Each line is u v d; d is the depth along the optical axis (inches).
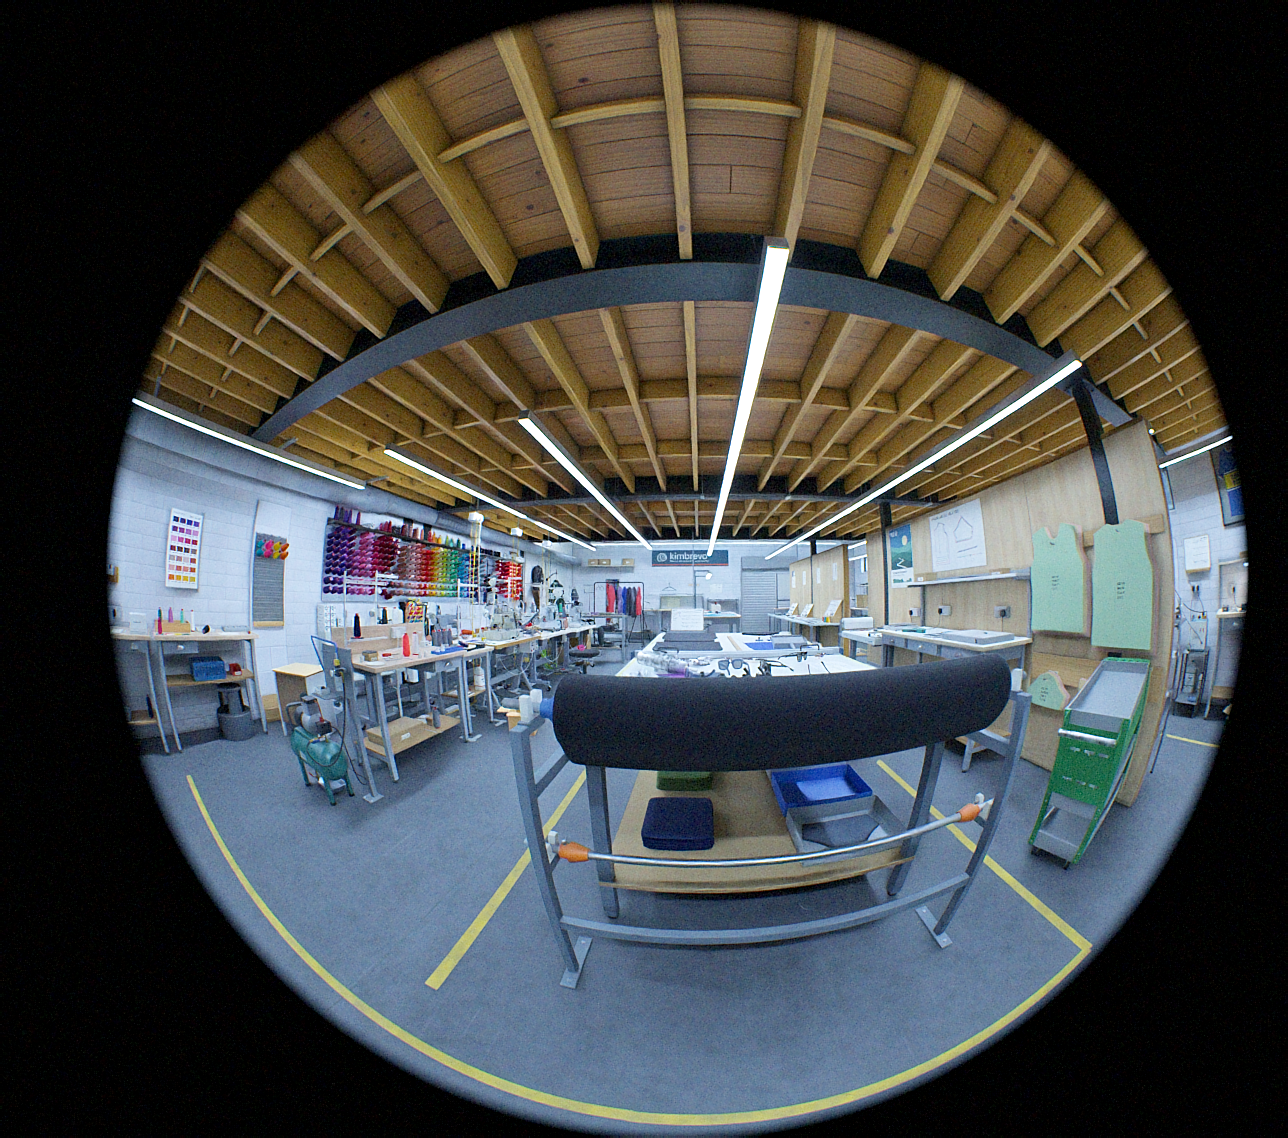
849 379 78.66
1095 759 19.23
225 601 46.59
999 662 24.39
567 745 25.97
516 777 25.20
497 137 13.35
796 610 322.32
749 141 20.19
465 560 211.33
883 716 23.88
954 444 71.31
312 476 80.06
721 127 18.16
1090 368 32.16
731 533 289.70
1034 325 33.09
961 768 65.98
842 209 29.59
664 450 124.26
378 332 40.39
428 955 17.35
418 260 31.31
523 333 61.78
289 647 77.38
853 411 82.20
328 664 52.84
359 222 15.57
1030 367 40.60
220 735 29.99
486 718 120.70
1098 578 37.84
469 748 91.34
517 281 44.84
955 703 23.42
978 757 68.22
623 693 26.28
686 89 11.56
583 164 23.87
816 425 107.67
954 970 11.77
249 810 18.76
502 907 32.95
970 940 15.54
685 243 35.67
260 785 28.41
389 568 136.33
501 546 263.34
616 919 35.03
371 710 82.47
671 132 16.66
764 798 59.11
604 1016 15.83
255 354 26.75
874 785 70.62
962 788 56.76
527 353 69.22
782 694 25.46
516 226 33.33
